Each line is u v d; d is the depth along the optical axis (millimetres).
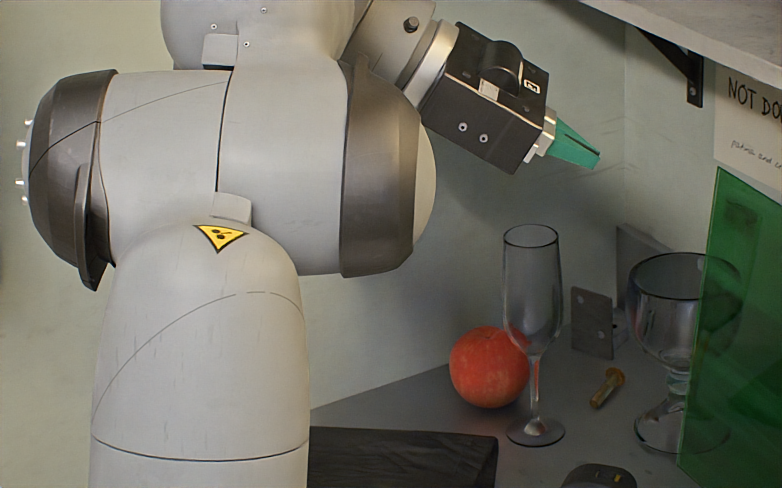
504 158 1481
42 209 1014
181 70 1044
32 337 1811
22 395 1828
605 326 2040
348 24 1139
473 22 1935
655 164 2051
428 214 1040
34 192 1017
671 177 2032
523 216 2057
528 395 1999
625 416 1952
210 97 1013
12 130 1726
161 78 1029
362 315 1996
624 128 2084
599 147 2076
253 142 1000
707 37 1599
